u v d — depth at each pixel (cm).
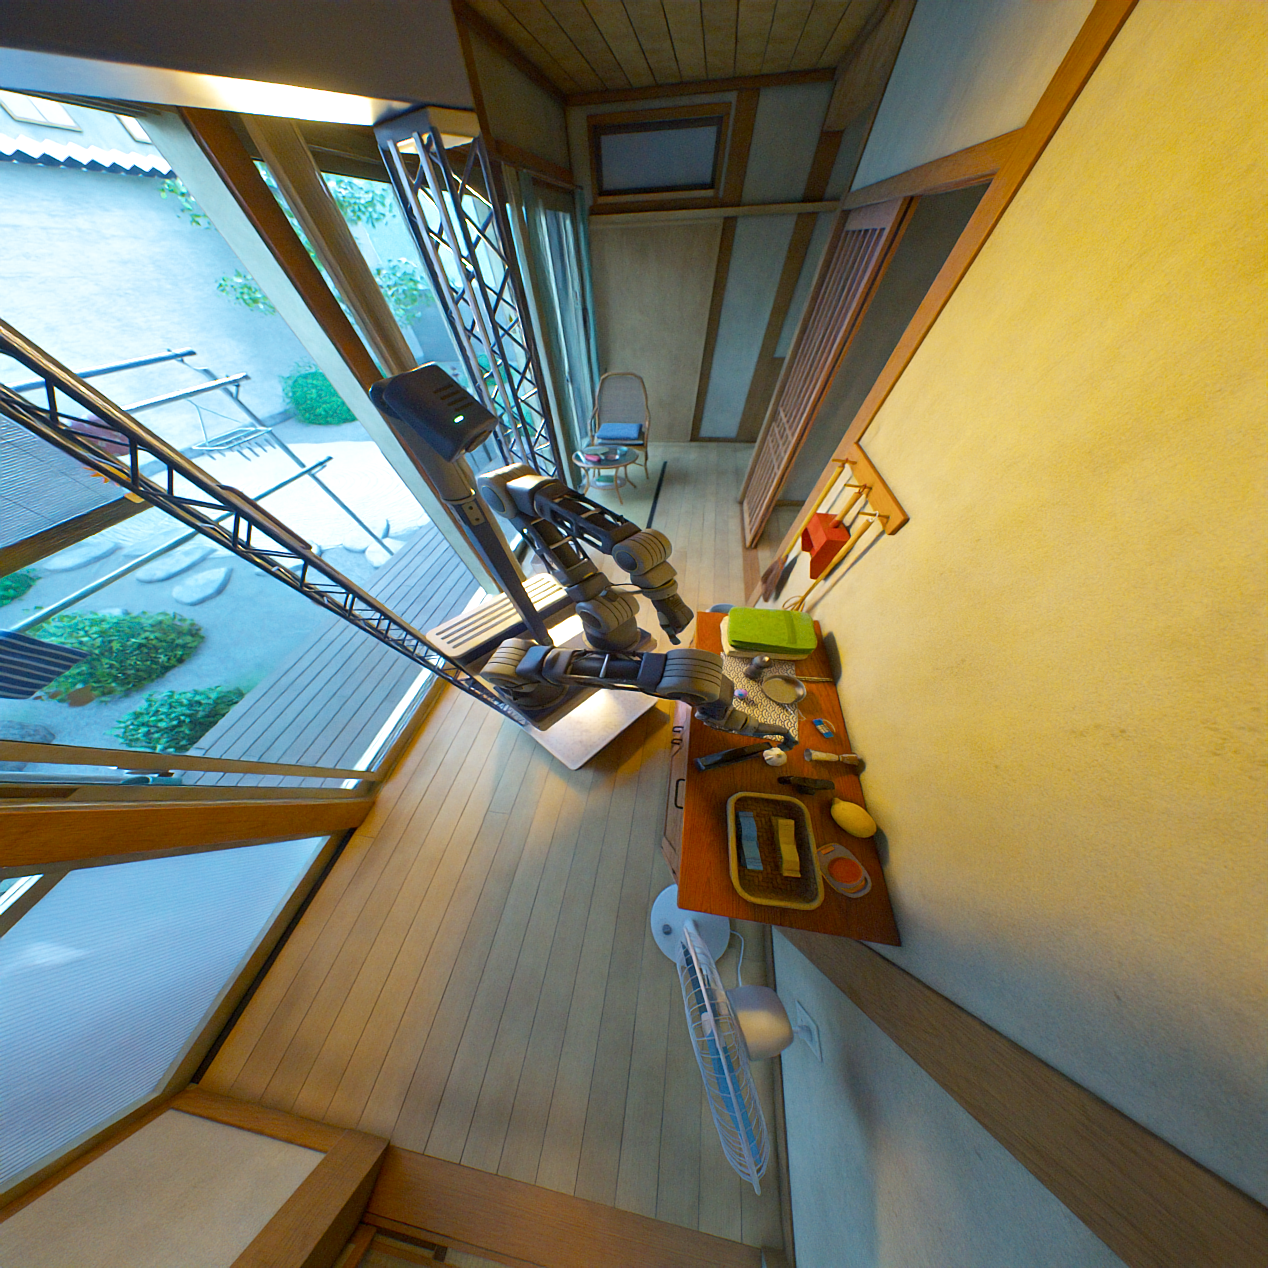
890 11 138.9
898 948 64.4
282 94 28.1
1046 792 45.0
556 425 274.7
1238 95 37.4
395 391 32.0
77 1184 78.1
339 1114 98.5
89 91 26.1
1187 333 38.5
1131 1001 35.0
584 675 58.0
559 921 125.2
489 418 37.5
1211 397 35.9
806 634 100.2
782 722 93.1
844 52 184.8
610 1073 101.8
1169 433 38.7
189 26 23.3
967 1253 45.8
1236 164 36.8
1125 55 49.3
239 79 25.6
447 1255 84.1
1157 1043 32.9
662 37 163.4
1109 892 37.7
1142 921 35.1
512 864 137.3
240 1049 107.3
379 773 157.2
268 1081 102.9
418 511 412.2
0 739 63.8
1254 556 31.7
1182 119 41.8
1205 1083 30.0
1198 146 40.0
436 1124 96.8
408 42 28.7
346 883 134.9
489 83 156.8
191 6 22.9
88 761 73.9
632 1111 97.2
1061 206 55.3
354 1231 85.4
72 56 21.9
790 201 248.0
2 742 63.6
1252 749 30.3
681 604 57.7
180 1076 100.8
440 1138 95.3
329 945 122.8
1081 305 50.0
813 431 251.3
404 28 28.2
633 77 201.1
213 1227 74.3
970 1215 46.1
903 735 71.4
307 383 600.7
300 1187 82.2
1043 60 63.0
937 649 66.2
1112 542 42.2
